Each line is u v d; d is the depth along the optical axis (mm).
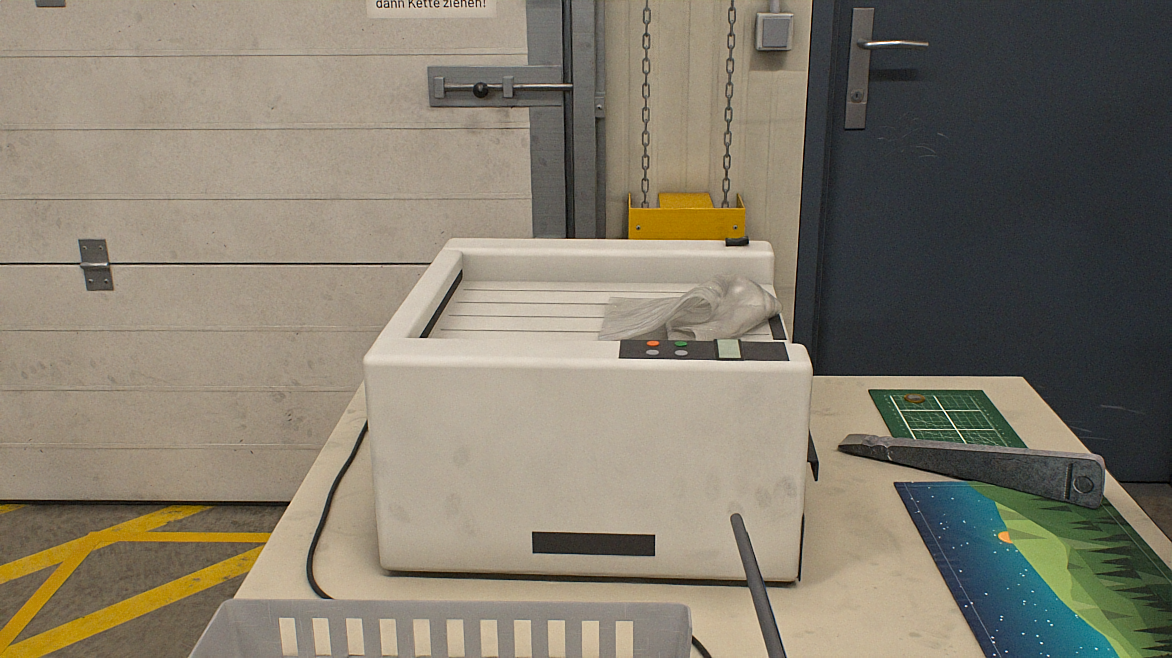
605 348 845
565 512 868
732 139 2314
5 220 2335
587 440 845
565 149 2297
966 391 1256
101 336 2423
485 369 830
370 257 2342
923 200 2398
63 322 2414
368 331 2401
